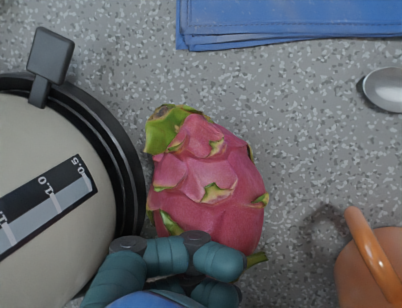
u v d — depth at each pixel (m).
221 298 0.157
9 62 0.285
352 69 0.244
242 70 0.257
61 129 0.239
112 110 0.280
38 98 0.243
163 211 0.213
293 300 0.292
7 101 0.238
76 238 0.218
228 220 0.212
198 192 0.205
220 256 0.157
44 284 0.194
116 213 0.263
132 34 0.264
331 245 0.276
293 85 0.253
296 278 0.287
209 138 0.209
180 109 0.212
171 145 0.208
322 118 0.255
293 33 0.240
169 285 0.166
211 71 0.260
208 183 0.206
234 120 0.266
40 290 0.192
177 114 0.211
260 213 0.230
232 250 0.161
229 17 0.242
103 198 0.246
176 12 0.253
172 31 0.258
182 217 0.212
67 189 0.216
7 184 0.185
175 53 0.262
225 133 0.218
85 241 0.227
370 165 0.257
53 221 0.200
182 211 0.211
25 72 0.278
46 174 0.207
